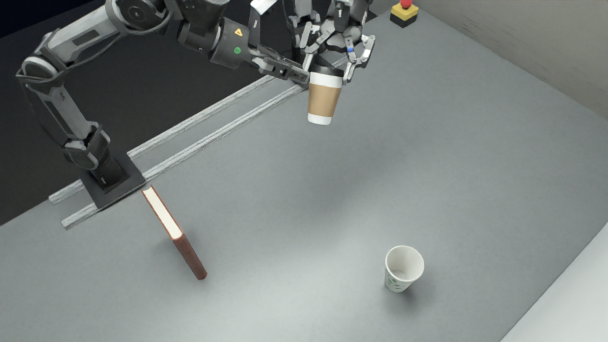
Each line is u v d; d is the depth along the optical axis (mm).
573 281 718
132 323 900
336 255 979
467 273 943
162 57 2553
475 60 1358
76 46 689
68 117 871
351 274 951
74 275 968
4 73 2519
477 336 863
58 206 1080
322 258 975
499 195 1059
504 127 1189
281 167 1131
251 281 948
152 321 902
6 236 1033
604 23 1638
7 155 2140
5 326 903
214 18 607
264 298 924
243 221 1038
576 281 693
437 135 1179
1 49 2658
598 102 1825
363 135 1187
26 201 1971
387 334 872
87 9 2884
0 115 2311
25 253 1004
